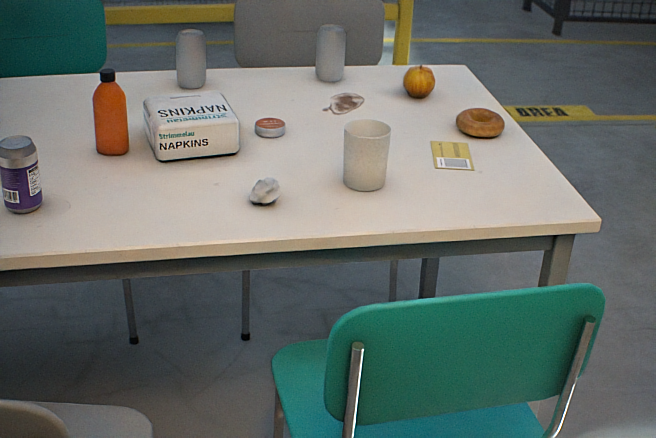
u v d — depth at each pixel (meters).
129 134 1.786
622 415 2.346
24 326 2.427
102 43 2.355
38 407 0.982
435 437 1.557
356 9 2.467
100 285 2.625
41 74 2.339
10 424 0.984
